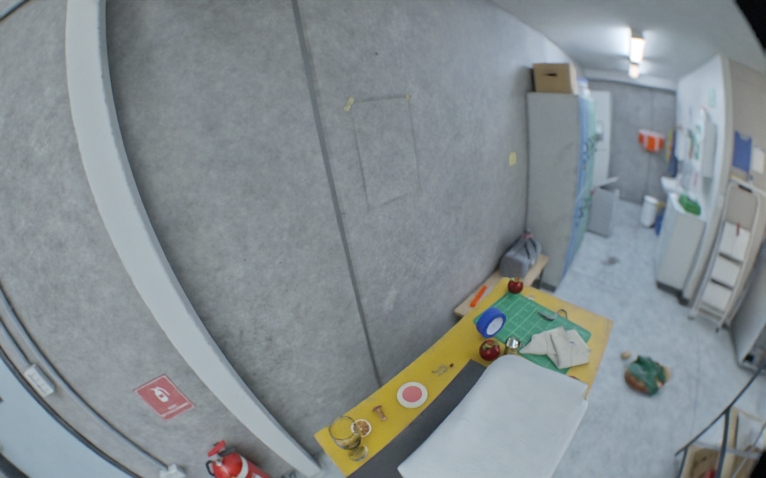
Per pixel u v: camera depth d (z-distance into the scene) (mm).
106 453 547
